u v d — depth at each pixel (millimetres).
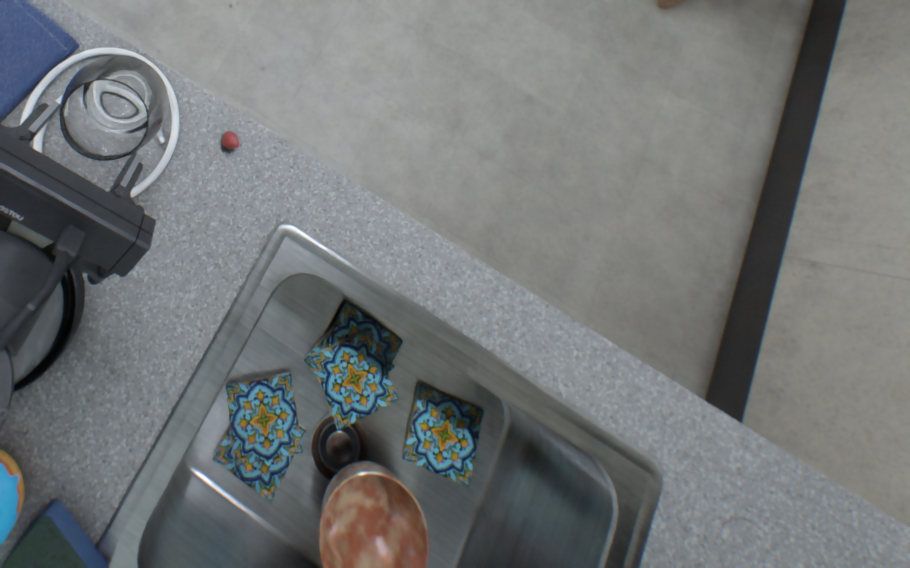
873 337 1042
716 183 1440
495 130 1472
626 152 1461
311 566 568
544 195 1418
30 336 411
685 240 1389
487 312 507
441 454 603
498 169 1437
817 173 1323
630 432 478
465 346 494
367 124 1468
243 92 1489
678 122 1493
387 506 587
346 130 1461
